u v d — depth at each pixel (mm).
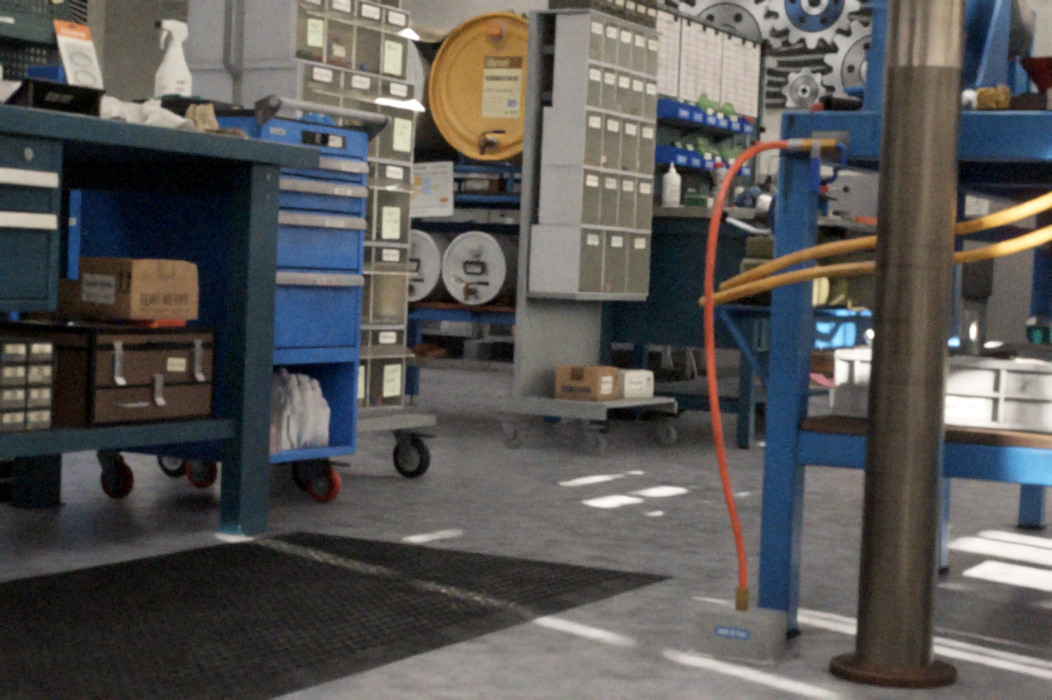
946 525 4250
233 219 4341
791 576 3370
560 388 6787
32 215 3663
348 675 2909
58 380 3981
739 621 3154
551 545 4402
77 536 4221
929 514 3026
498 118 7487
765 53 8804
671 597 3754
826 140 3281
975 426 3270
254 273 4342
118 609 3323
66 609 3299
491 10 12486
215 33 5289
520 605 3539
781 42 11515
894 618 3024
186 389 4220
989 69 3570
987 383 3266
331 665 2948
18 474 4660
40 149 3703
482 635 3275
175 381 4184
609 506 5195
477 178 7635
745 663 3135
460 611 3450
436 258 7676
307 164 4450
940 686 3007
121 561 3903
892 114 3018
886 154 3030
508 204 8453
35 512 4579
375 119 4930
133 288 4104
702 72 8229
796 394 3349
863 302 3622
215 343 4301
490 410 8579
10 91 3870
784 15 11503
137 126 3908
